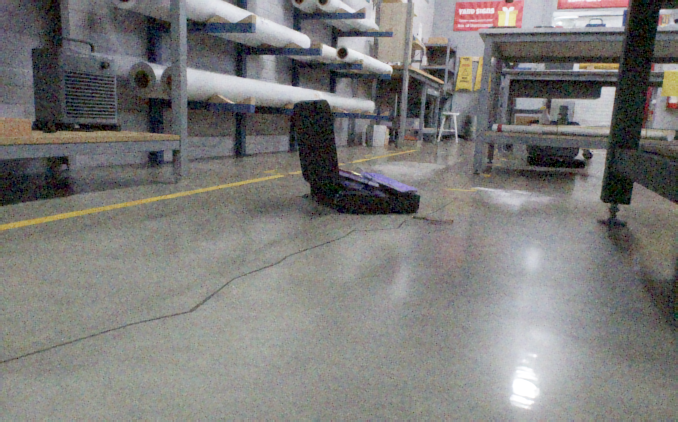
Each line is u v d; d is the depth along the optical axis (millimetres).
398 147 6084
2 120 1490
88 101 2046
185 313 797
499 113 9780
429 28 9707
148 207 1629
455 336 762
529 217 1799
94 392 569
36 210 1500
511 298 944
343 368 648
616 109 1683
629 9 1652
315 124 1712
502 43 3469
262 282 960
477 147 3241
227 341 708
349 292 929
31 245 1135
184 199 1807
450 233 1472
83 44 2469
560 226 1663
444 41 9102
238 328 752
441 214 1770
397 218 1657
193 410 543
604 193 1729
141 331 727
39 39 2257
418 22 8823
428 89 6897
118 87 2695
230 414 539
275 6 4146
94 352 660
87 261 1039
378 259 1158
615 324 846
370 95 6728
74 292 866
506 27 3116
